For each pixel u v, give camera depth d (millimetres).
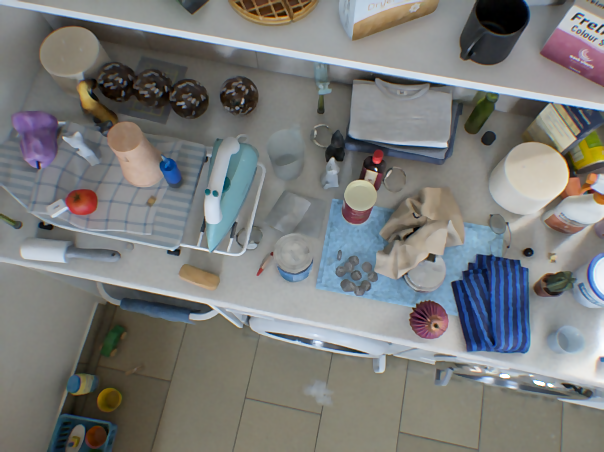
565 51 807
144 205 1139
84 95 1203
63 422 1837
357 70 1261
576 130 1090
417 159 1232
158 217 1131
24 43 1278
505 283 1131
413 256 1115
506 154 1269
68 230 1207
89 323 1930
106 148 1183
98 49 1247
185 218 1131
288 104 1314
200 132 1288
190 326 2021
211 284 1132
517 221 1214
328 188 1241
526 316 1121
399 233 1147
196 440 1891
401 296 1153
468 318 1127
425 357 1733
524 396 1941
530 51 845
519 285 1137
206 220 1064
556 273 1075
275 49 851
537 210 1210
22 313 1494
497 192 1204
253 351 1991
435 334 1048
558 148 1167
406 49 846
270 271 1176
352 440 1891
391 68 836
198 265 1180
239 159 1100
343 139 1177
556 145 1168
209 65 1350
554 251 1191
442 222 1107
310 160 1264
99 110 1239
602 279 1065
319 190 1239
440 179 1248
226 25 861
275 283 1167
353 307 1150
